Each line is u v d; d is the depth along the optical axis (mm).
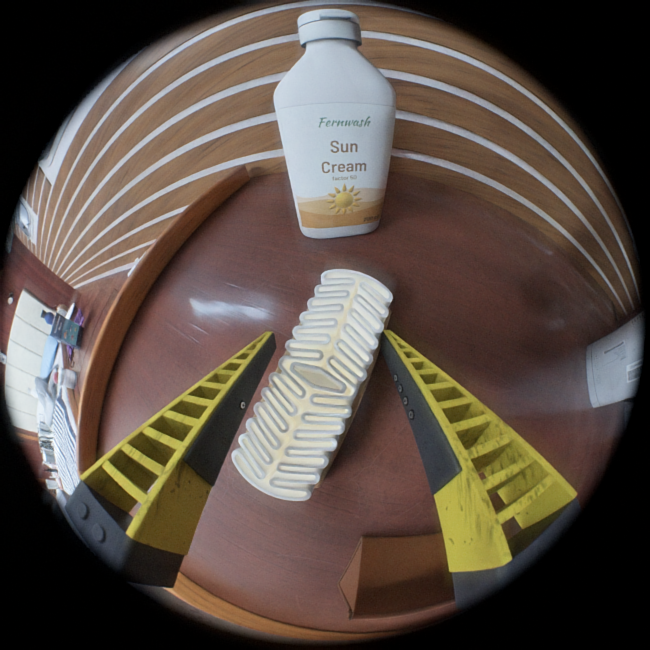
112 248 333
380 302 87
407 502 62
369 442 81
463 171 158
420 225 144
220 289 130
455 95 62
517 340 91
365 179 93
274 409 71
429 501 60
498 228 145
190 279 140
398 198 166
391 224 146
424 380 55
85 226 208
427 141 140
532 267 118
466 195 176
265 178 215
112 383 103
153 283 145
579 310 84
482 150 112
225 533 56
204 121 122
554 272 113
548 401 64
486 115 63
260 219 164
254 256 141
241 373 60
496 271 118
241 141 166
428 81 61
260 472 62
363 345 83
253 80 82
